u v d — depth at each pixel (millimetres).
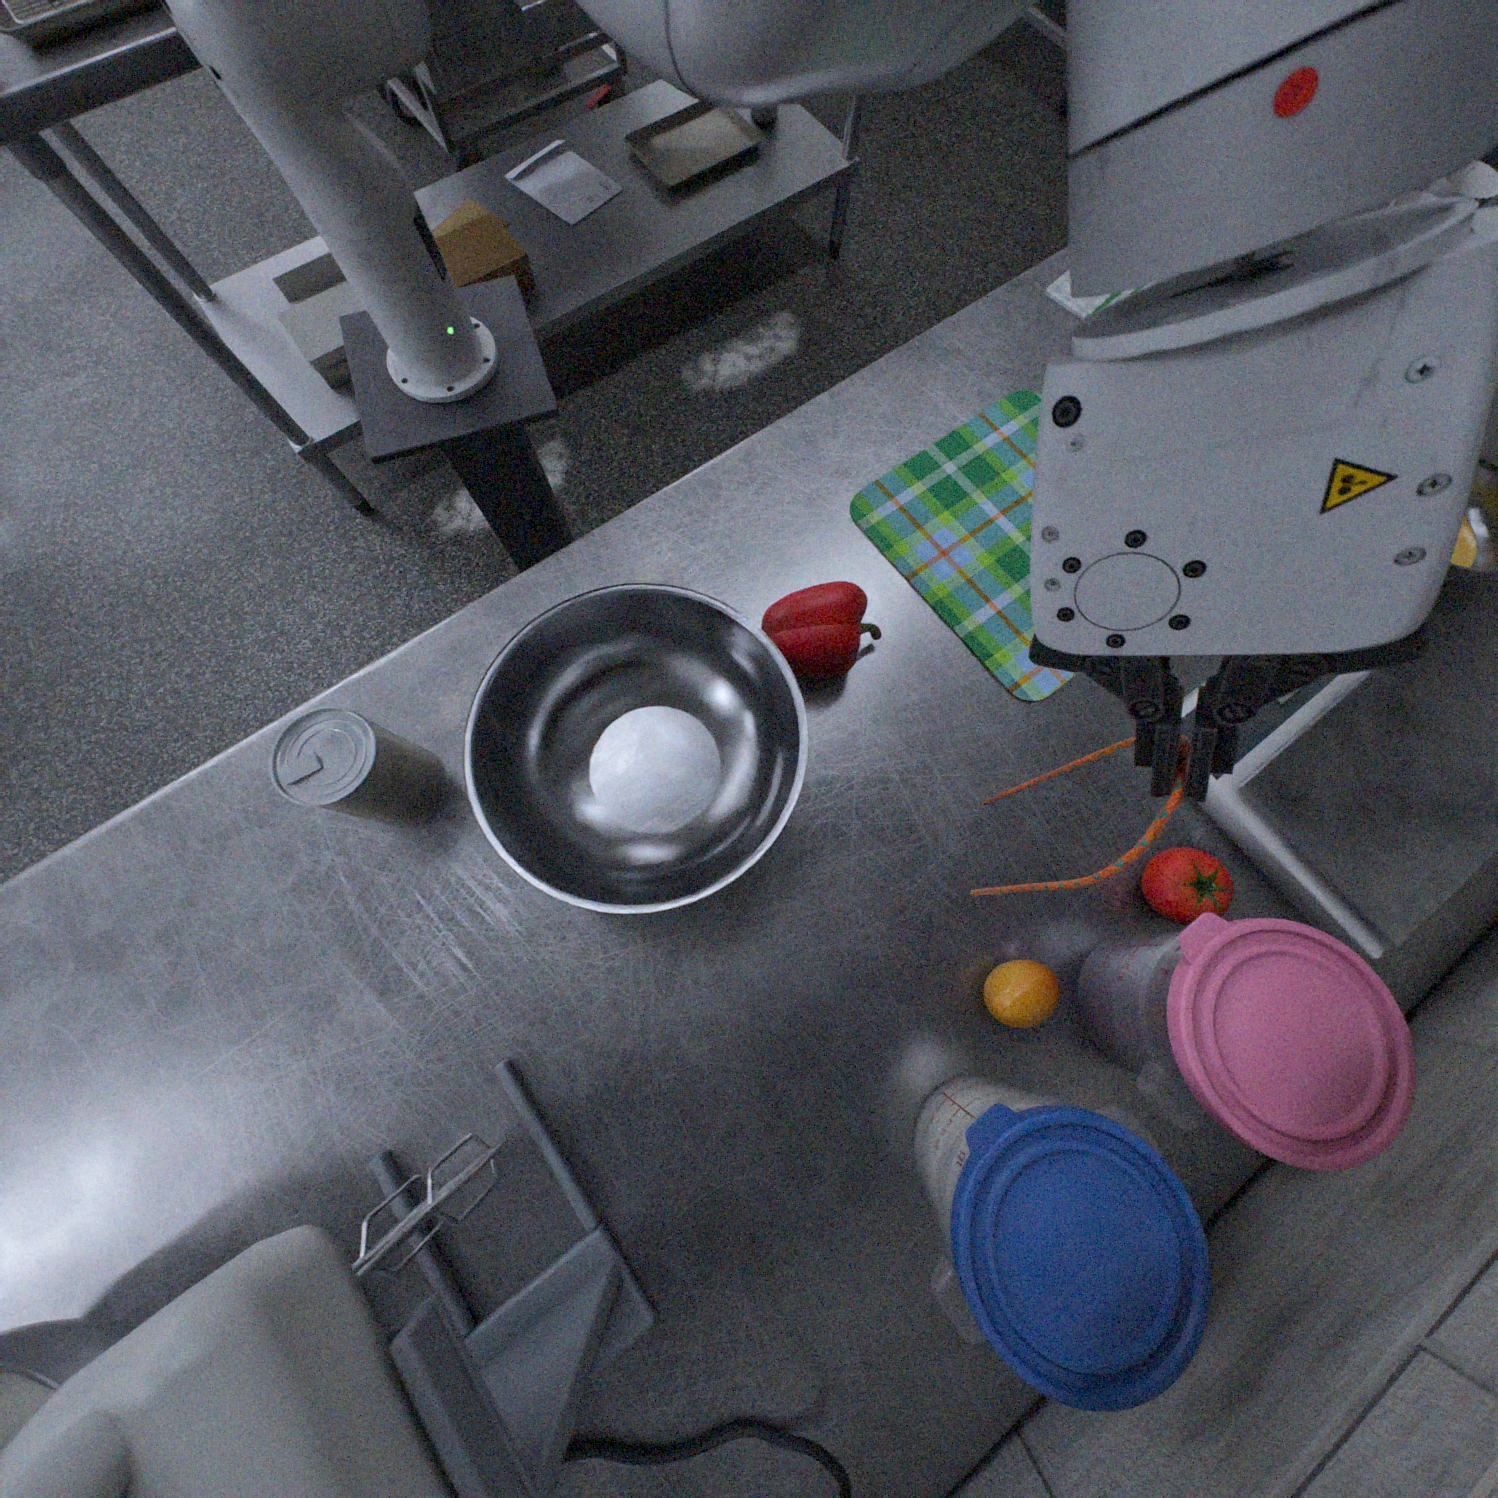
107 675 1455
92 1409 177
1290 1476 282
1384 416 131
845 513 554
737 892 461
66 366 1704
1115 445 160
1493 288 116
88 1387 182
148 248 1828
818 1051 432
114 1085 420
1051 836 476
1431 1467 257
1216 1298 370
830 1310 390
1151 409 150
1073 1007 442
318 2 395
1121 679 219
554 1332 344
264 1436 181
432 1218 401
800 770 390
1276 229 113
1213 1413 322
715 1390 378
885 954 450
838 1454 371
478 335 668
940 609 525
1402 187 107
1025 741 497
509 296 697
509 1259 395
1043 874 468
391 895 457
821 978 445
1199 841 476
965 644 519
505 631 517
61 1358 310
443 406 654
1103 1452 339
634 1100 422
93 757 1400
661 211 1554
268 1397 187
